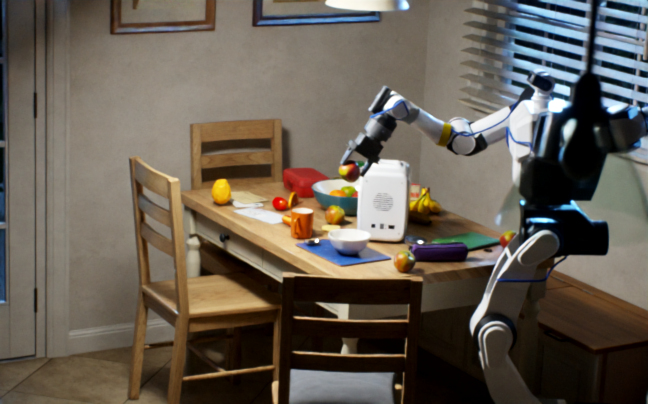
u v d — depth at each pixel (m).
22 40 6.263
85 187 6.541
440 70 7.139
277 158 6.806
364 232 5.573
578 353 5.754
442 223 6.002
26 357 6.603
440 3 7.093
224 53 6.714
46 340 6.610
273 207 6.083
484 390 6.270
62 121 6.401
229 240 6.032
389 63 7.136
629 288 6.158
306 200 6.249
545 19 6.557
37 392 6.251
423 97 7.271
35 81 6.331
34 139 6.386
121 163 6.596
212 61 6.694
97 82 6.458
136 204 6.020
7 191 6.387
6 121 6.316
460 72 7.007
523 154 5.055
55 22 6.289
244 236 5.836
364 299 4.635
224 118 6.786
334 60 6.990
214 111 6.755
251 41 6.764
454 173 7.115
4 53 6.249
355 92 7.083
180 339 5.821
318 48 6.935
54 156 6.421
